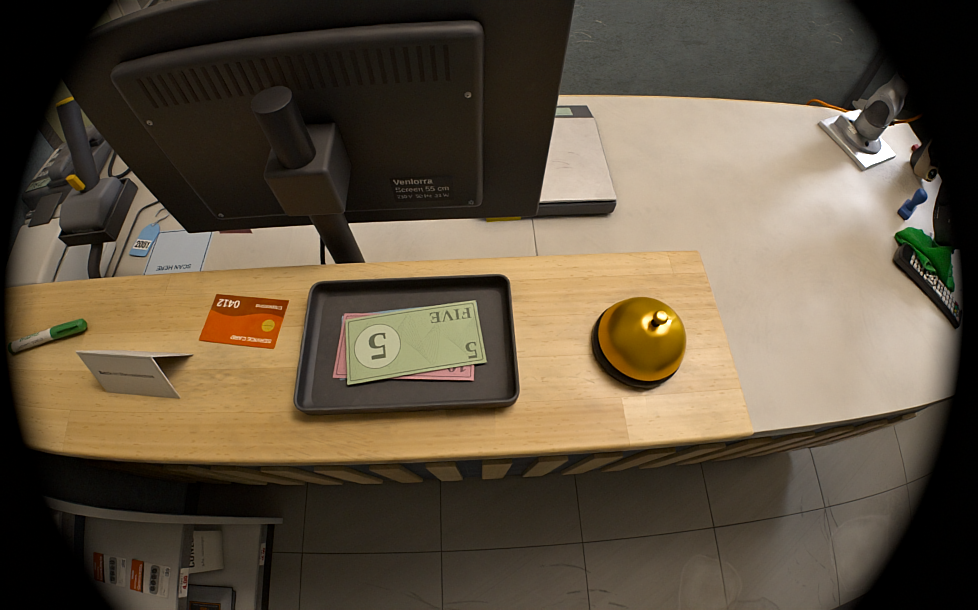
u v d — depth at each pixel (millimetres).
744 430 366
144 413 369
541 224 699
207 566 1039
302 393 371
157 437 359
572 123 754
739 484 1354
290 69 331
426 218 552
